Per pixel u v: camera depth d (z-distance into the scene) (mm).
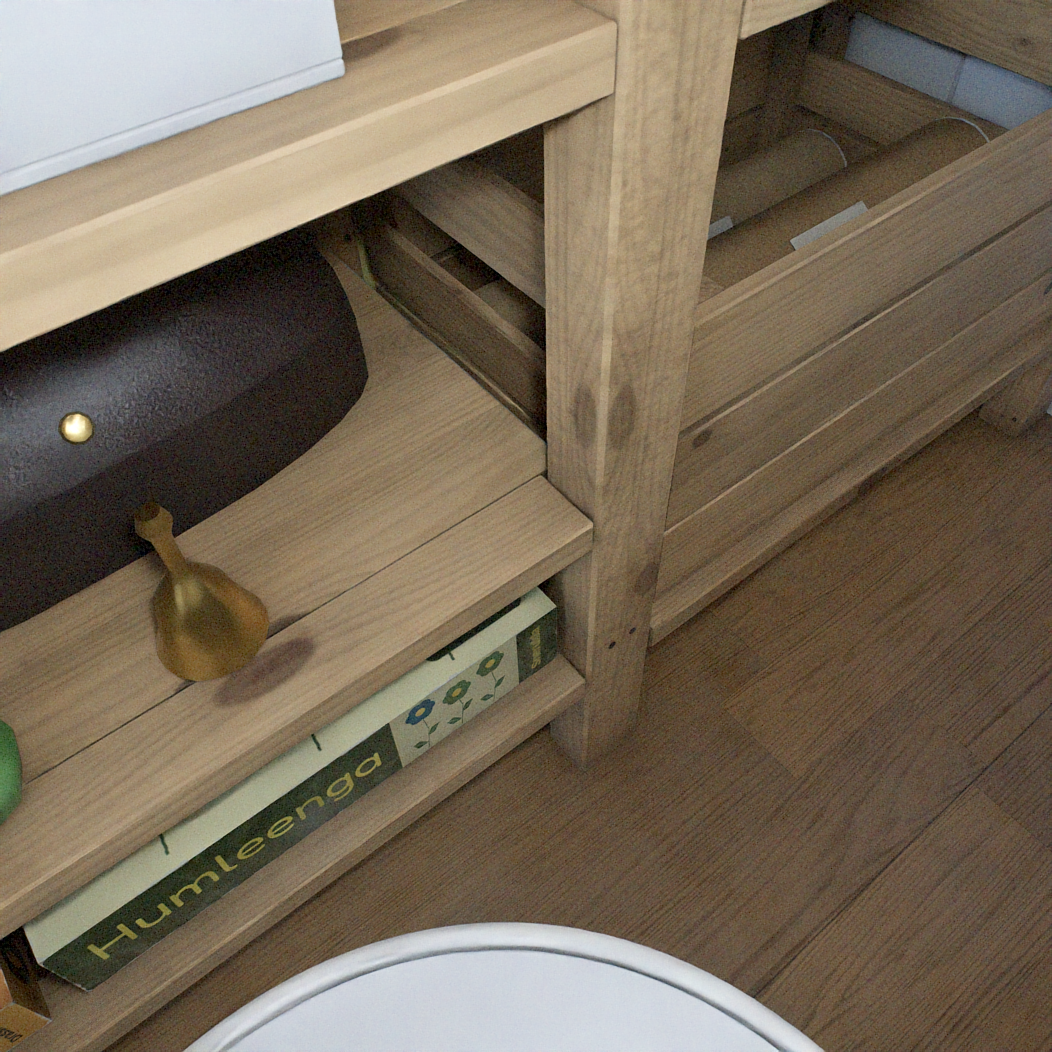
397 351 438
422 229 551
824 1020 471
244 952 499
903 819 535
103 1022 374
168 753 310
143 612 347
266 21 187
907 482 700
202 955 389
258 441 371
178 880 364
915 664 600
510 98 213
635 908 508
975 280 501
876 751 562
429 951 217
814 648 610
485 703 446
